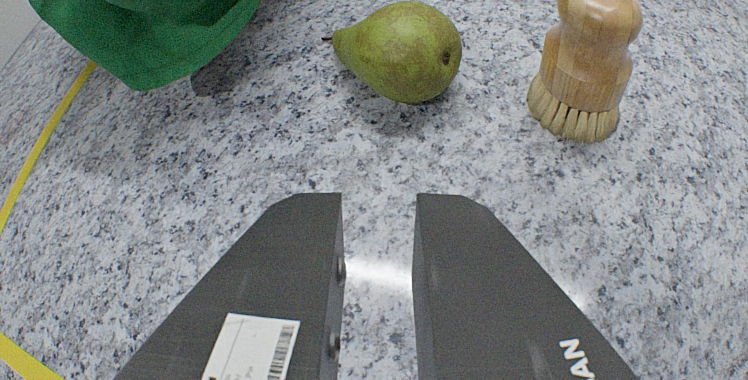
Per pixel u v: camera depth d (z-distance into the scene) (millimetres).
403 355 194
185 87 296
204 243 231
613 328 188
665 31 289
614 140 241
